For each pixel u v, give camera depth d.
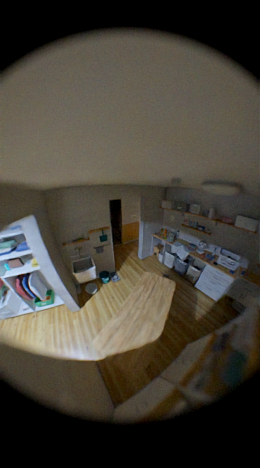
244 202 1.088
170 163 0.401
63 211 1.515
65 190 1.428
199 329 0.990
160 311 0.947
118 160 0.390
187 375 0.263
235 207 1.253
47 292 1.606
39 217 0.957
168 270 2.526
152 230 2.913
